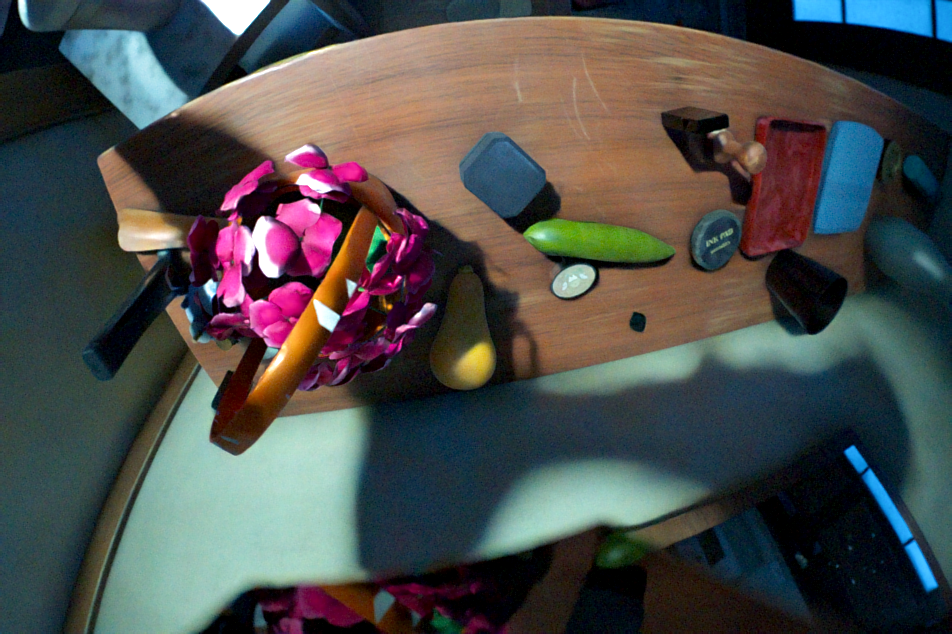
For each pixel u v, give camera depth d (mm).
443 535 301
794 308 340
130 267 456
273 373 109
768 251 346
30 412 223
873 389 298
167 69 288
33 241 248
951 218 314
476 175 253
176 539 291
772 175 303
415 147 273
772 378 370
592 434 368
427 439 396
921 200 331
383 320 237
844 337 387
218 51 295
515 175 255
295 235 160
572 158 290
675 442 337
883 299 427
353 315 178
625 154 291
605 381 426
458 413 421
